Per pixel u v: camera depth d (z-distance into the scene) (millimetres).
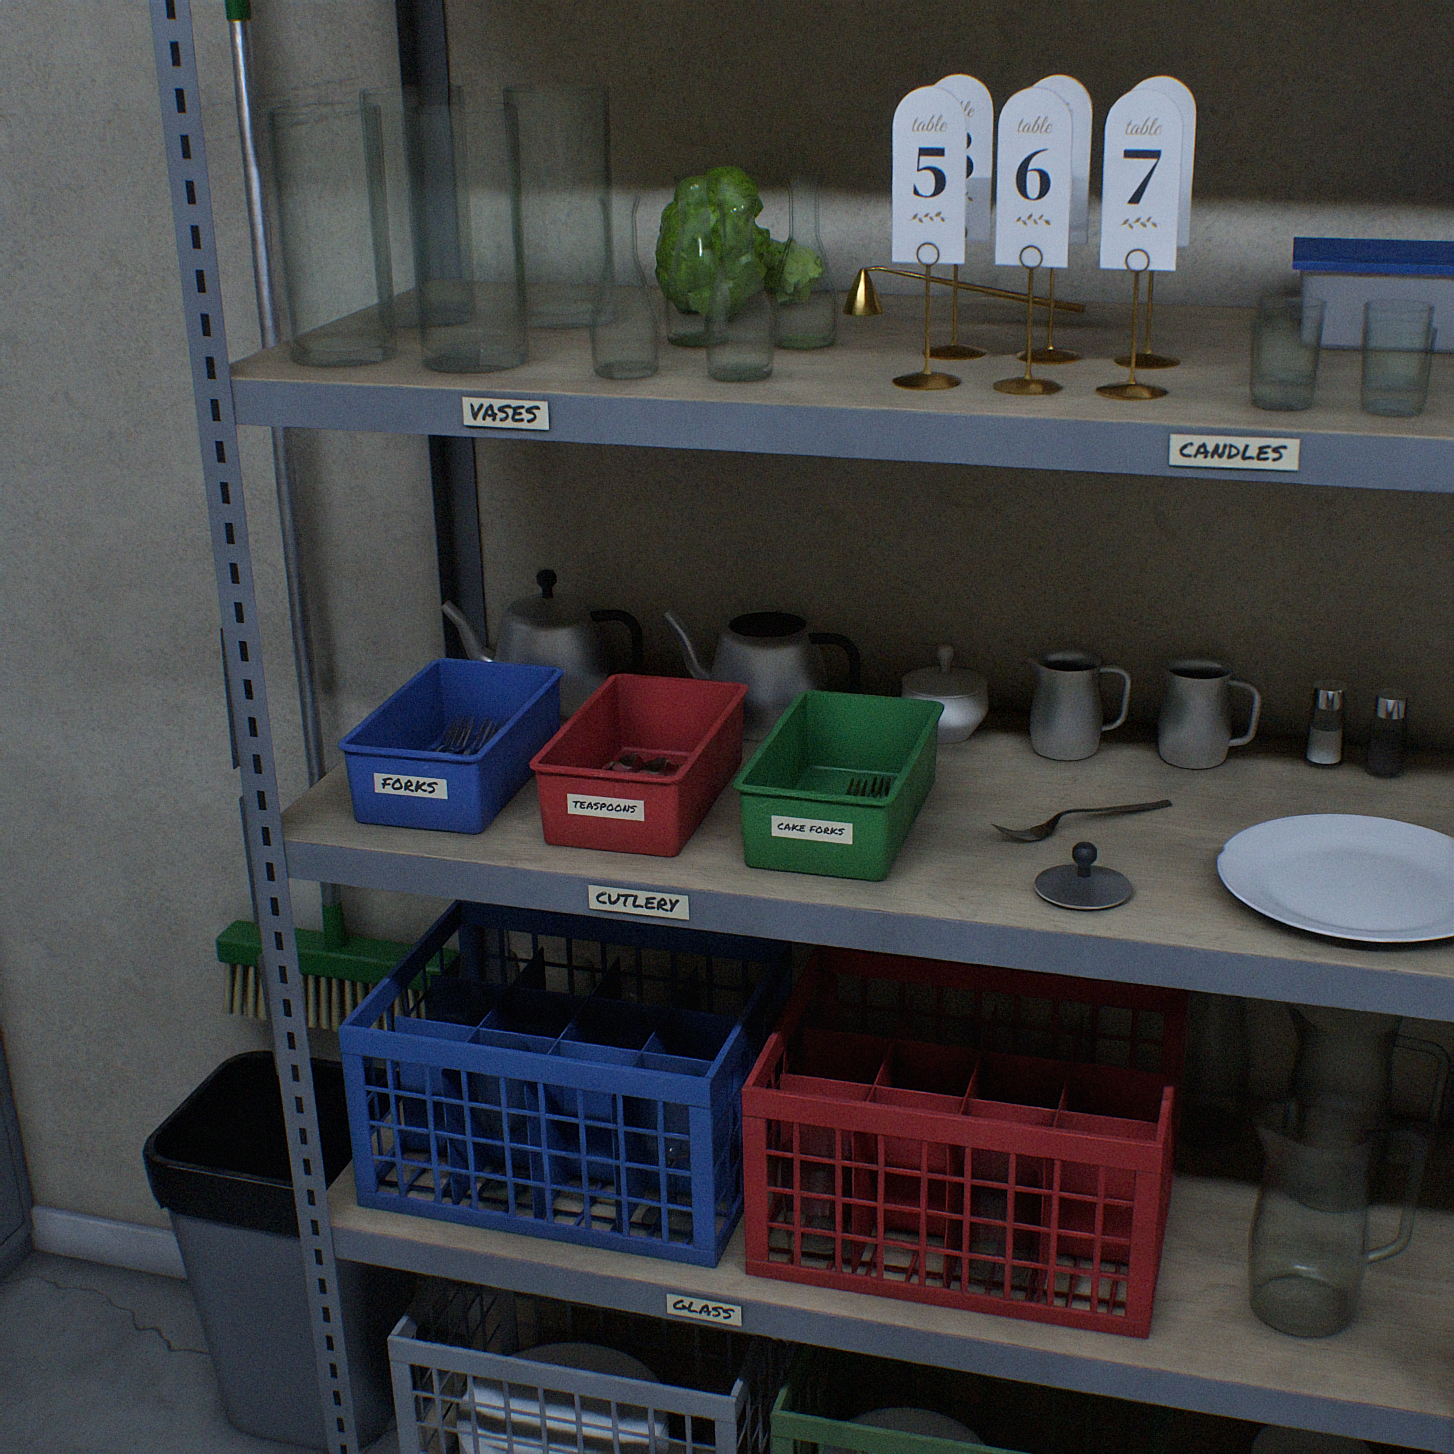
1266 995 1700
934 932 1770
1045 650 2174
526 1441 2355
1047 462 1585
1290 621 2084
